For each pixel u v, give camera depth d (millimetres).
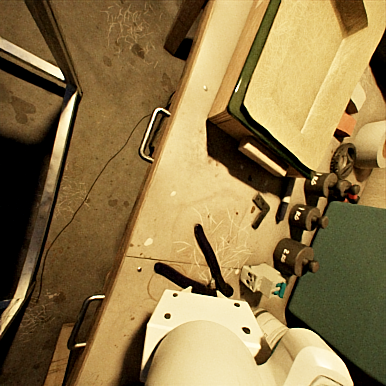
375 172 601
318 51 298
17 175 803
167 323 135
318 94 321
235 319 150
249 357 103
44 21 430
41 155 827
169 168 256
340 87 308
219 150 292
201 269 325
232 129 264
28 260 771
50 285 951
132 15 895
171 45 948
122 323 269
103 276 1075
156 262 276
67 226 931
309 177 328
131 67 930
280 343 107
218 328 110
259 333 136
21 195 822
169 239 279
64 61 559
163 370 88
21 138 787
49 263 927
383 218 402
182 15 777
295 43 271
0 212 803
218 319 147
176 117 246
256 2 253
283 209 390
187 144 262
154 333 131
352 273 412
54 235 912
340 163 498
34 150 812
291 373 93
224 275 359
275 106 244
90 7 819
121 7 870
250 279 357
